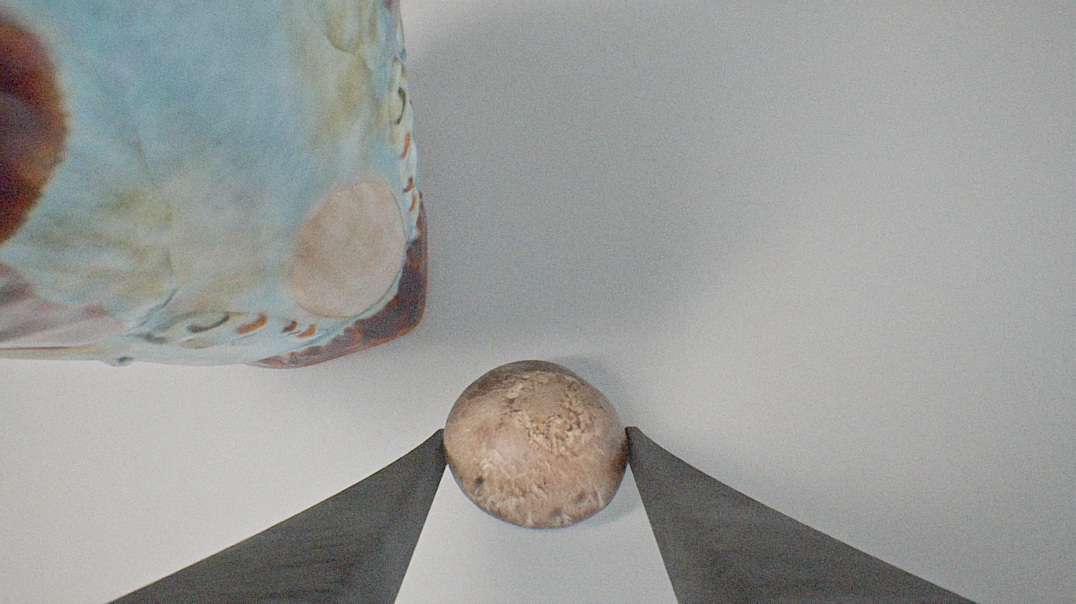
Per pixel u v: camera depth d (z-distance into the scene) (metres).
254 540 0.093
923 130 0.200
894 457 0.168
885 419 0.171
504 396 0.146
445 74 0.214
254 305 0.106
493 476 0.138
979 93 0.204
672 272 0.187
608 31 0.218
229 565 0.085
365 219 0.113
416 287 0.178
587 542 0.163
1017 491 0.164
